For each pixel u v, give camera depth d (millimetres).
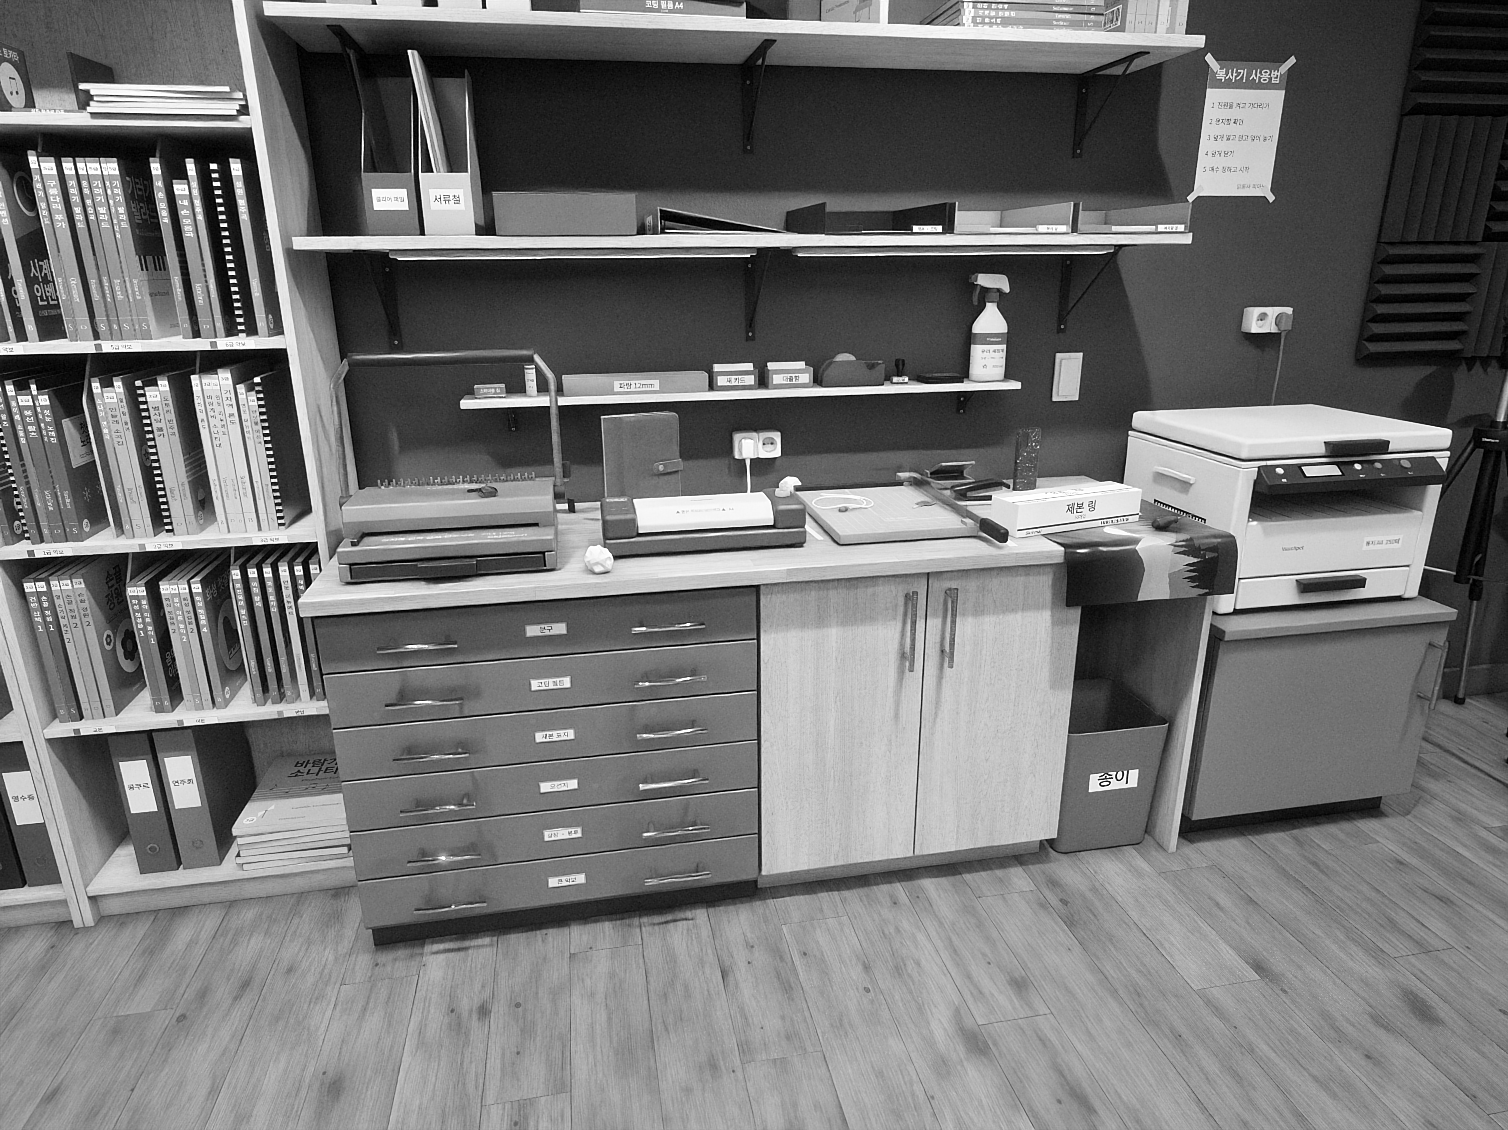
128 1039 1668
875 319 2225
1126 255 2294
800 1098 1535
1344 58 2247
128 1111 1525
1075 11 1851
